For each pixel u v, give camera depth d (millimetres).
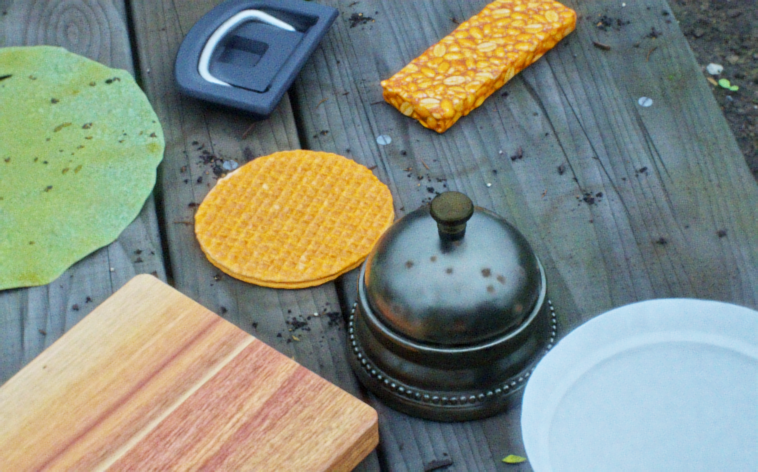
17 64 1091
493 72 1054
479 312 868
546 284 901
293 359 927
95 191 1011
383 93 1055
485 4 1120
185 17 1122
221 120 1056
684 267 964
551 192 1006
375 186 1006
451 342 873
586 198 1001
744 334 792
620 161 1021
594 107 1053
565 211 996
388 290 878
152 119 1057
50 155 1034
